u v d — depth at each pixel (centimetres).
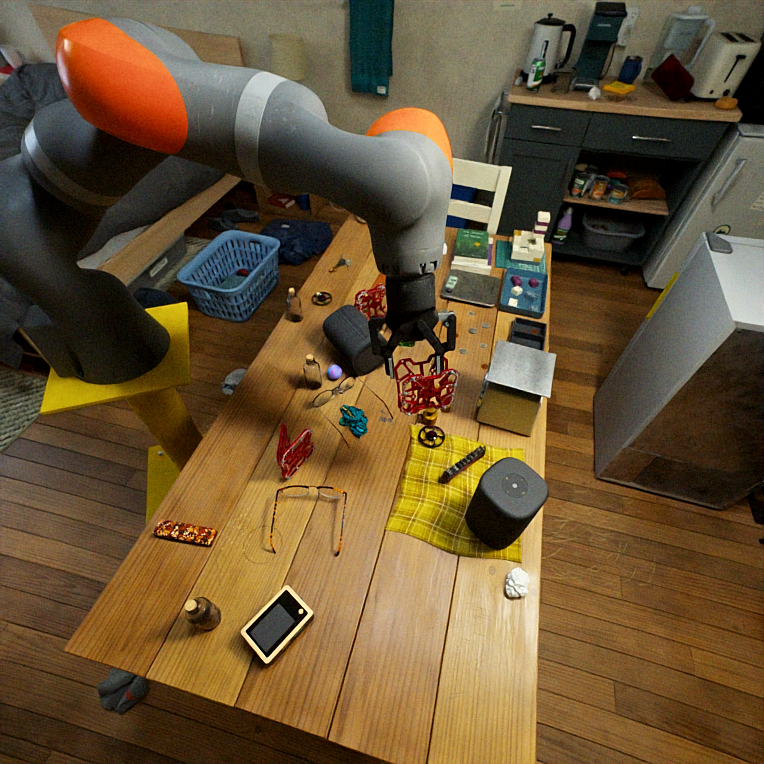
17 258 75.7
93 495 161.8
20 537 151.1
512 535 73.0
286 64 240.1
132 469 169.3
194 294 216.2
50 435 178.4
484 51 233.0
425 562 77.2
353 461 90.3
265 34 253.5
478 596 73.7
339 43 247.0
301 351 110.7
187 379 103.6
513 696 64.7
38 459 171.1
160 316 118.1
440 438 94.4
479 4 220.0
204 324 225.3
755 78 191.6
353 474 88.3
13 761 115.0
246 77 52.0
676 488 166.5
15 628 133.5
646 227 254.5
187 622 69.9
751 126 193.8
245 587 73.6
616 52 220.8
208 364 206.9
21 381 196.8
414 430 95.5
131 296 99.8
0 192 72.4
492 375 86.2
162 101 51.2
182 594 72.5
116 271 204.5
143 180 207.6
